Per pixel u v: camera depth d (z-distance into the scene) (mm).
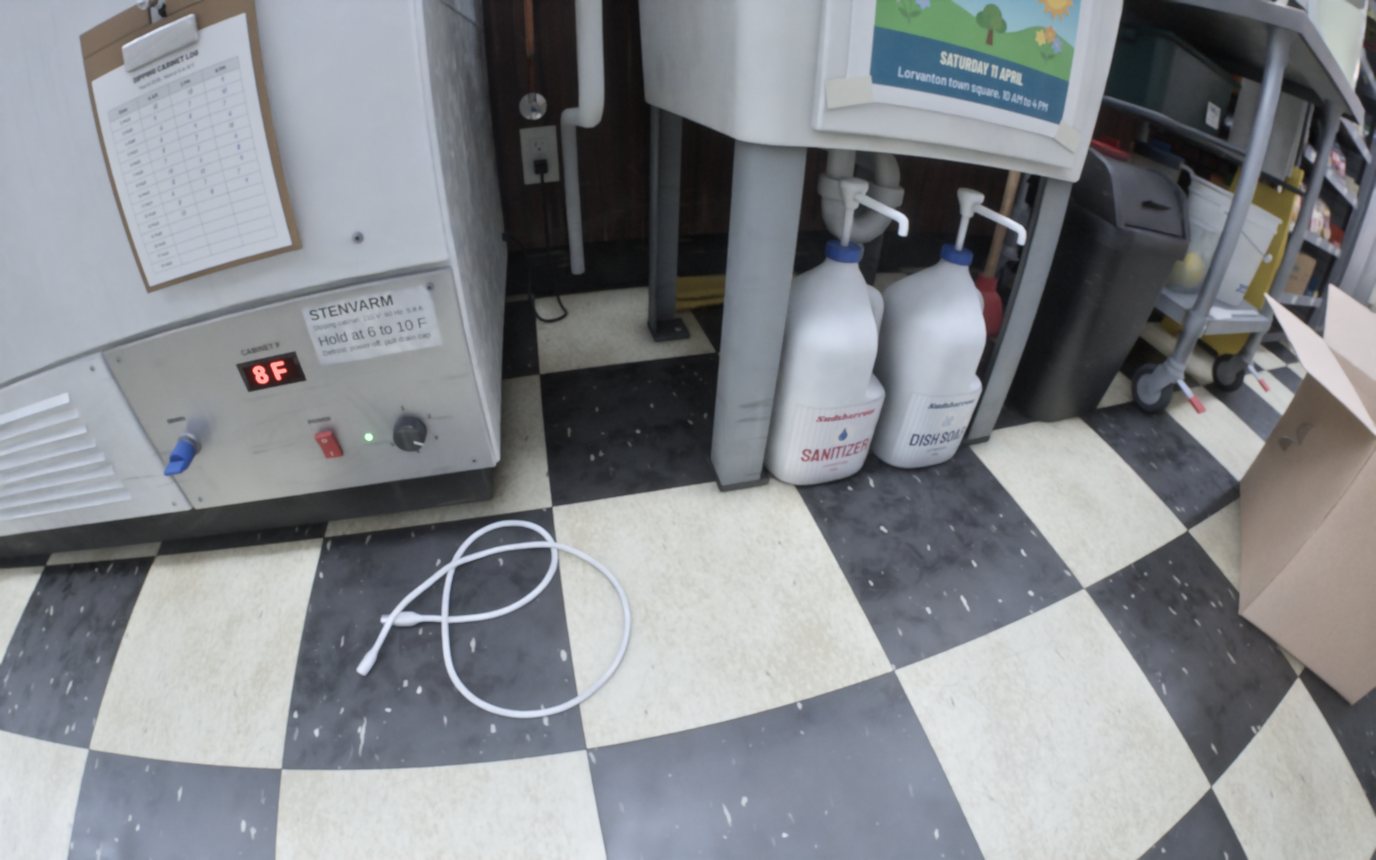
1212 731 346
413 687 462
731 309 545
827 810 375
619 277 1159
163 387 393
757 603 546
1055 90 383
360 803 364
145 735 361
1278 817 234
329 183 338
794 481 673
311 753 393
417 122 330
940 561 578
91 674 394
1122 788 334
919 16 330
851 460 664
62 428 371
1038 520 619
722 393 616
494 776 400
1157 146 854
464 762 408
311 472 502
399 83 308
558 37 810
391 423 491
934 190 1161
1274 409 844
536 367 899
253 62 250
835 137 408
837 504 654
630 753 423
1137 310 642
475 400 498
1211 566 521
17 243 246
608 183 1019
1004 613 515
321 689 447
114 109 222
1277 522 445
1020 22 335
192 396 409
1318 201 793
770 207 456
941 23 335
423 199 369
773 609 540
